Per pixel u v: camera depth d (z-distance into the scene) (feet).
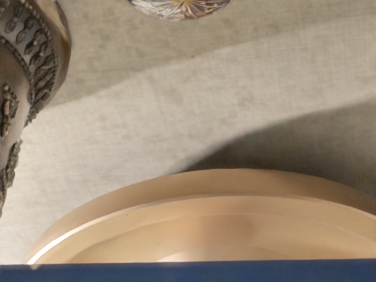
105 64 1.146
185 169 1.302
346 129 1.222
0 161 0.986
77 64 1.148
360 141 1.240
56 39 1.085
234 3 1.060
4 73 1.013
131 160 1.290
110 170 1.309
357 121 1.209
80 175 1.320
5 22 1.017
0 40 1.013
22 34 1.032
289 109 1.196
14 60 1.030
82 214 1.247
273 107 1.195
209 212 1.189
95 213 1.226
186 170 1.303
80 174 1.319
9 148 1.012
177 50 1.122
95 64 1.146
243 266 0.164
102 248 1.360
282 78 1.152
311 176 1.203
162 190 1.192
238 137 1.244
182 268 0.165
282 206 1.173
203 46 1.115
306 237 1.323
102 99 1.196
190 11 0.816
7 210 1.392
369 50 1.107
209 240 1.327
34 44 1.048
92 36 1.110
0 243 1.461
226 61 1.134
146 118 1.221
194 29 1.094
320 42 1.101
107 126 1.236
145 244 1.351
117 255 1.376
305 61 1.127
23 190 1.352
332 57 1.120
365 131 1.223
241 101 1.189
